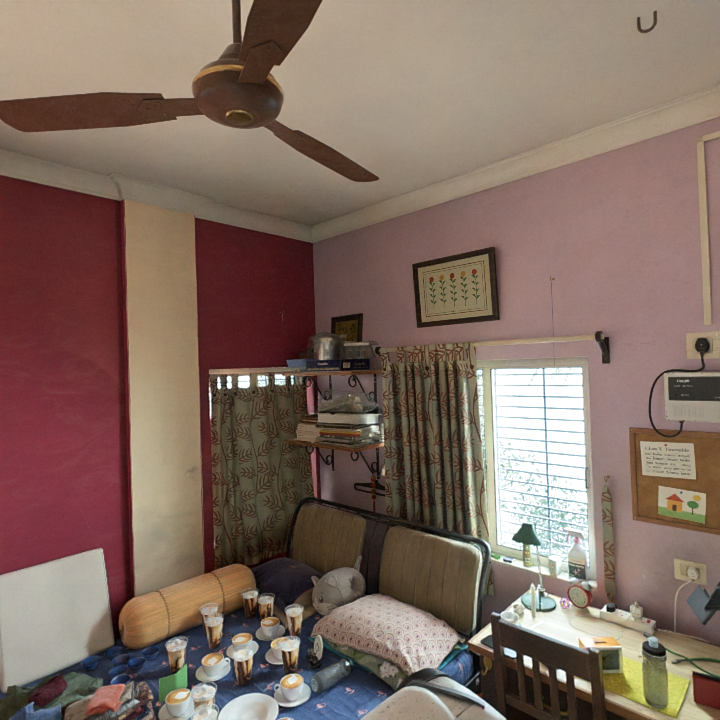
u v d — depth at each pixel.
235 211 3.116
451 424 2.668
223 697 2.009
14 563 2.247
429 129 2.145
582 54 1.653
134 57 1.590
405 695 0.531
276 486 3.362
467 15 1.449
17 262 2.295
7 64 1.604
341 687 2.047
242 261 3.211
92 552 2.462
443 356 2.750
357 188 2.826
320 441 3.170
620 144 2.183
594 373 2.280
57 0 1.339
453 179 2.713
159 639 2.406
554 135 2.242
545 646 1.667
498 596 2.640
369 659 2.142
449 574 2.416
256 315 3.278
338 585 2.582
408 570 2.582
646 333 2.127
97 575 2.441
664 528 2.090
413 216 3.008
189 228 2.895
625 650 1.882
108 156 2.305
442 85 1.809
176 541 2.771
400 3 1.392
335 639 2.289
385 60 1.650
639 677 1.715
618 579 2.220
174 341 2.803
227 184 2.700
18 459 2.272
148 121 1.201
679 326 2.042
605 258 2.240
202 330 2.983
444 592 2.413
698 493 1.993
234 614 2.689
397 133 2.172
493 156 2.449
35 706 1.877
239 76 1.050
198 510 2.876
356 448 2.938
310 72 1.703
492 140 2.272
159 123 2.016
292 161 2.429
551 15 1.461
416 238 2.994
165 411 2.750
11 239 2.281
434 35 1.532
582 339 2.222
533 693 1.822
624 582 2.202
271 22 0.879
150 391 2.691
